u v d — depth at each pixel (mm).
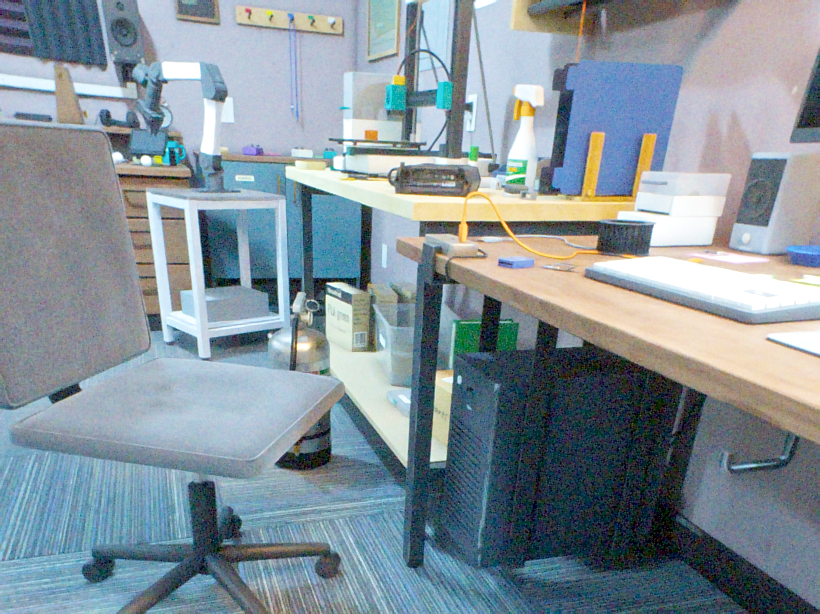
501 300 954
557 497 1370
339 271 3853
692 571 1674
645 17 1693
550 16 1831
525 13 1810
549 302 839
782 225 1231
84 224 1299
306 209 2587
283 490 1969
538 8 1759
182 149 3510
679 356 639
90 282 1311
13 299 1143
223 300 3086
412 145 2079
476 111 2550
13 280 1141
